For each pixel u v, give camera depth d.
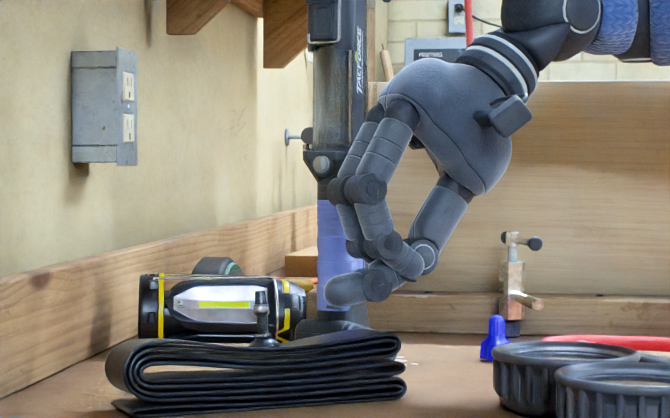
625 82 1.337
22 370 1.006
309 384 0.944
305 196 2.673
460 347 1.240
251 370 0.968
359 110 1.095
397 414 0.915
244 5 1.980
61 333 1.092
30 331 1.022
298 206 2.588
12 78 1.115
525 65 1.006
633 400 0.782
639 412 0.779
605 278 1.350
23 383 1.008
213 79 1.852
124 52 1.266
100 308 1.194
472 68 1.002
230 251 1.736
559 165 1.353
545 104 1.353
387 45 4.315
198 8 1.509
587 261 1.353
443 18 4.278
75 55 1.259
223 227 1.713
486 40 1.014
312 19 1.076
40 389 1.012
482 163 0.993
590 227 1.351
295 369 0.962
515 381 0.903
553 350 0.968
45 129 1.194
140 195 1.498
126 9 1.437
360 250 0.991
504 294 1.298
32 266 1.166
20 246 1.137
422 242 0.989
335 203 1.001
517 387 0.904
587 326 1.310
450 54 3.855
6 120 1.103
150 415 0.900
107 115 1.256
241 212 2.051
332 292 0.969
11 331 0.983
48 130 1.202
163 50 1.589
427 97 0.974
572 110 1.348
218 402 0.924
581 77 4.209
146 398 0.898
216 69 1.870
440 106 0.978
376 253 0.967
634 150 1.339
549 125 1.353
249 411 0.925
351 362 0.954
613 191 1.345
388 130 0.969
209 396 0.916
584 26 1.018
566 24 1.011
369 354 0.973
